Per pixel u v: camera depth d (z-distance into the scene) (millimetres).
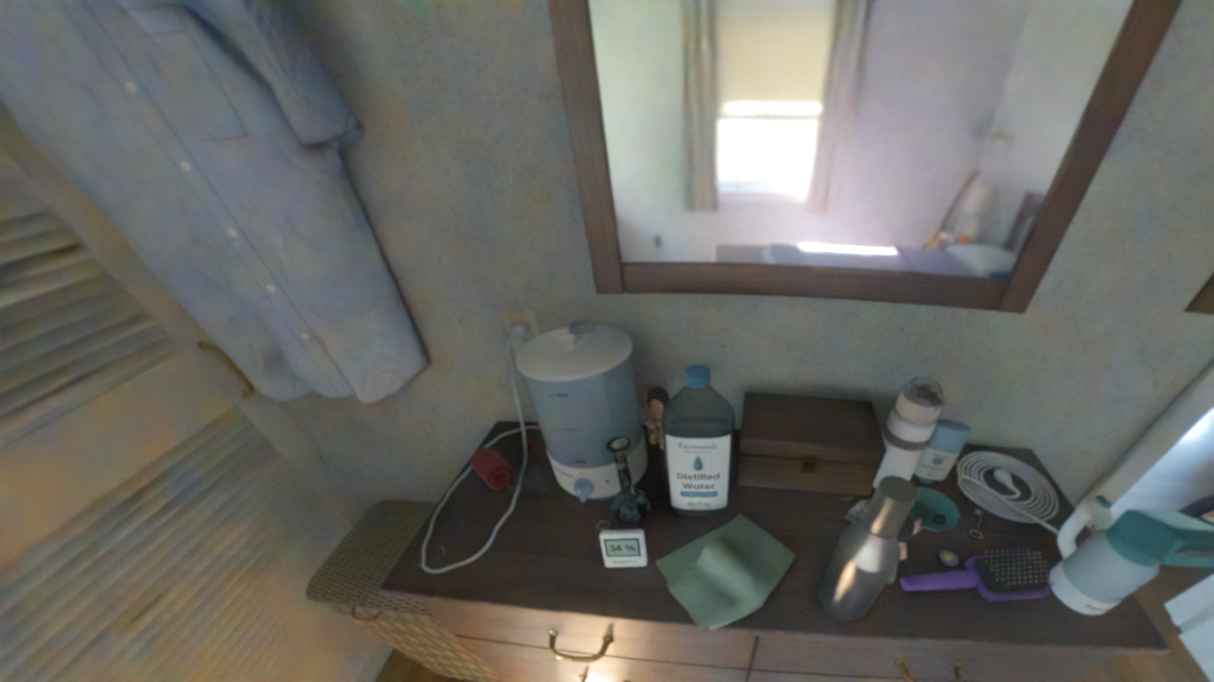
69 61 386
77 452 583
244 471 870
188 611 760
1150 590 1450
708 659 662
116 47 380
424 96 479
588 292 674
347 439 1004
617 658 705
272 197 486
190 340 730
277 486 948
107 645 638
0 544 504
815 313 662
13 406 509
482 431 939
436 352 786
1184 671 1222
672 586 575
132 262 626
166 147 456
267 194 482
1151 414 707
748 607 538
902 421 604
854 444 633
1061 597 538
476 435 950
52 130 416
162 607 714
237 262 574
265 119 431
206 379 767
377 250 609
